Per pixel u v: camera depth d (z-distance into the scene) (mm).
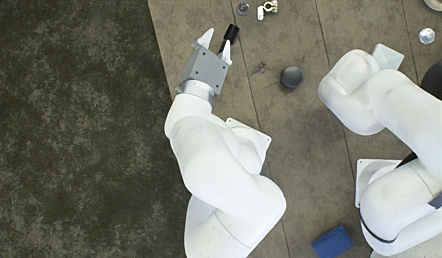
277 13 948
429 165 525
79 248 1862
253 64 961
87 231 1853
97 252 1859
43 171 1839
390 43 941
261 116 970
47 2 1773
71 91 1802
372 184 573
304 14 945
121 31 1768
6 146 1838
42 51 1793
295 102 963
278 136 972
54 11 1775
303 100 962
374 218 561
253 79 964
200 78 727
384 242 608
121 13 1761
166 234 1836
